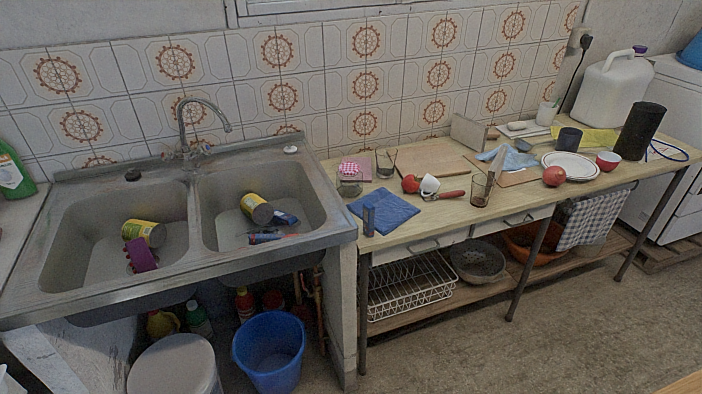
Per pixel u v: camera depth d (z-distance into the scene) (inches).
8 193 43.12
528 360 62.67
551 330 67.14
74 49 40.51
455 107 62.32
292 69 49.66
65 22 39.34
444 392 58.63
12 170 41.99
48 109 42.71
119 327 51.07
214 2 42.89
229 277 38.95
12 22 37.92
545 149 59.70
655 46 71.18
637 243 69.99
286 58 48.62
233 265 35.76
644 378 59.98
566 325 67.92
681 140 67.42
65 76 41.56
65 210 42.33
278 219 48.75
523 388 58.96
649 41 69.91
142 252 40.79
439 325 68.27
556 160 56.07
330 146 58.24
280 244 37.08
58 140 44.79
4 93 40.52
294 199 53.09
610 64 60.55
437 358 63.16
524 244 70.26
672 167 55.76
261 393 57.94
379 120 58.66
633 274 77.33
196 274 34.83
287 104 52.09
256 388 57.85
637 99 63.31
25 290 33.03
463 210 47.56
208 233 42.39
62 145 45.23
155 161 49.53
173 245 46.41
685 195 68.83
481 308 71.11
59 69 41.02
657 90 69.35
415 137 62.91
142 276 34.16
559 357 63.02
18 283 33.69
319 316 57.42
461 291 63.62
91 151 46.75
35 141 44.02
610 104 61.99
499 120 67.30
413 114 60.22
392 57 53.58
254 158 50.83
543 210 51.85
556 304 71.62
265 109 51.42
